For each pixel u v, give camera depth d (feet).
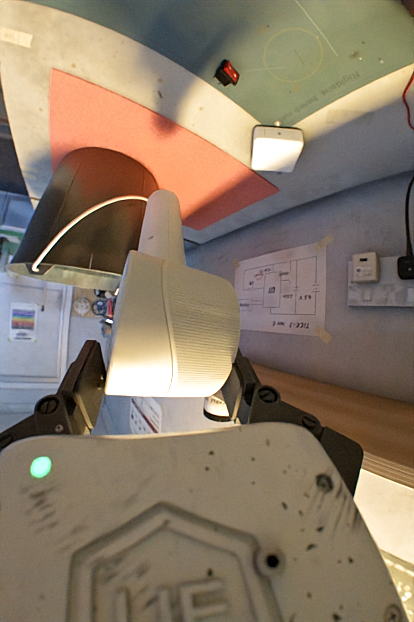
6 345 5.890
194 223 2.049
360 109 0.635
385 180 1.045
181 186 1.428
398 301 0.953
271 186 1.323
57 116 0.748
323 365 1.322
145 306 0.274
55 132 0.851
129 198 1.013
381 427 0.633
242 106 0.747
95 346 0.341
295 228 1.611
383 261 1.029
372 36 0.334
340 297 1.278
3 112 2.540
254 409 0.266
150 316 0.275
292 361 1.523
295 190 1.338
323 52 0.446
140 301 0.272
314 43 0.422
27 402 6.191
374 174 1.001
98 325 7.874
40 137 0.873
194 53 0.517
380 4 0.227
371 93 0.546
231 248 2.261
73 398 0.251
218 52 0.510
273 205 1.579
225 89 0.669
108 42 0.447
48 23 0.316
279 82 0.605
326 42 0.407
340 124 0.744
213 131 0.918
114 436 0.170
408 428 0.599
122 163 1.069
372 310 1.106
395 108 0.568
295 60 0.501
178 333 0.294
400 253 0.989
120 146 1.020
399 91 0.490
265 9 0.341
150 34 0.436
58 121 0.780
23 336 6.258
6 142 3.381
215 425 2.157
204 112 0.803
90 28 0.380
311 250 1.477
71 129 0.850
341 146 0.872
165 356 0.288
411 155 0.772
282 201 1.502
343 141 0.837
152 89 0.678
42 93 0.603
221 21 0.395
